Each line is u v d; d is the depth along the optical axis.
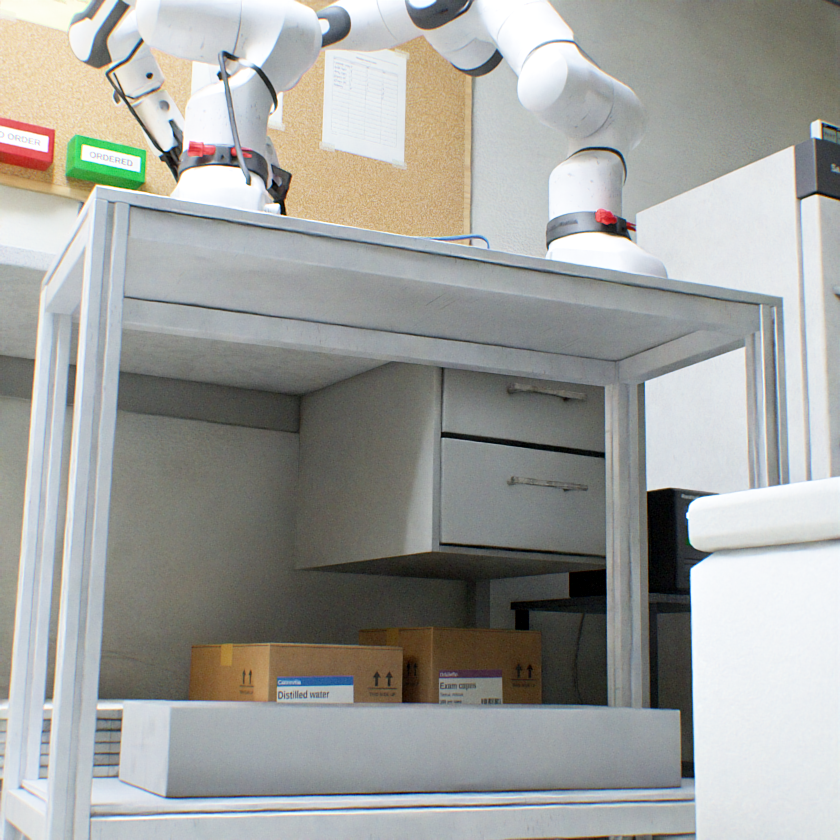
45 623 1.743
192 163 1.713
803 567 0.767
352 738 1.576
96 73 2.745
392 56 3.151
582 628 3.199
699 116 3.698
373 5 2.276
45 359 1.803
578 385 2.525
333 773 1.559
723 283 3.097
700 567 0.840
